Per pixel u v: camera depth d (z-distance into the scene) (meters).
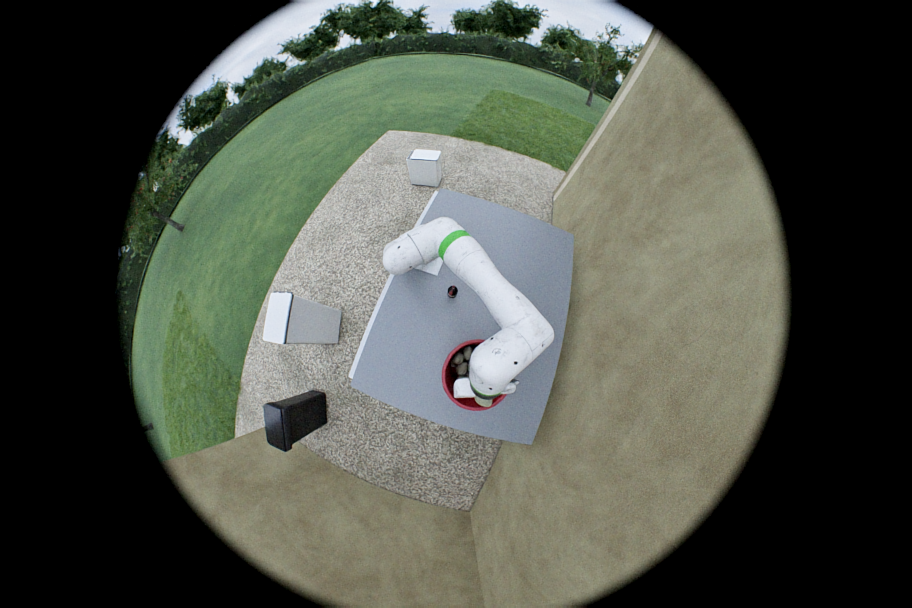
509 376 0.304
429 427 1.509
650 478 0.243
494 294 0.411
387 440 1.445
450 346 0.973
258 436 1.005
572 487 0.536
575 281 1.345
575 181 1.682
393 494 1.235
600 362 0.812
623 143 0.818
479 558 0.593
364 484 1.226
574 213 1.608
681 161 0.361
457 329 1.000
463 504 1.248
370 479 1.290
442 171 2.401
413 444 1.449
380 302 1.027
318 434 1.389
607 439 0.536
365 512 0.882
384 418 1.510
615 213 0.952
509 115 3.228
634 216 0.762
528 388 0.919
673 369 0.380
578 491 0.489
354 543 0.525
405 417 1.526
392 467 1.357
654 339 0.517
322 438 1.380
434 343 0.974
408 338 0.976
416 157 1.856
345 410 1.501
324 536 0.469
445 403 0.887
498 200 2.268
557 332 1.013
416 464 1.385
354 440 1.415
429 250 0.512
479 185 2.338
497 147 2.684
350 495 1.007
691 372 0.299
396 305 1.023
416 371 0.929
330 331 1.554
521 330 0.347
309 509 0.640
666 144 0.426
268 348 1.605
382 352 0.948
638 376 0.538
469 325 1.008
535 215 2.230
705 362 0.255
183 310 1.480
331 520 0.647
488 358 0.306
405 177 2.347
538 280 1.100
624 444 0.440
